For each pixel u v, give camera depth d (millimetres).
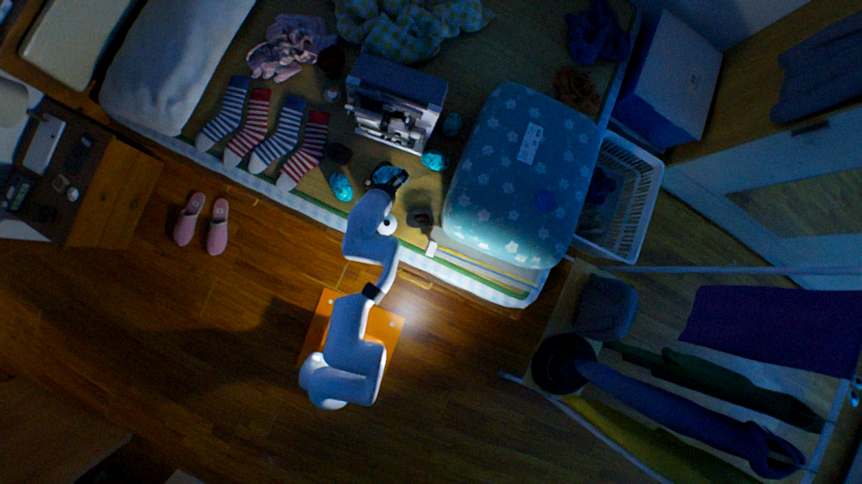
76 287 1684
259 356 1817
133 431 1702
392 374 1903
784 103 1093
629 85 1646
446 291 1952
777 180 1459
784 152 1282
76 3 964
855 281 1808
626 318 1537
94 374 1682
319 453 1839
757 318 922
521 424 1985
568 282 1860
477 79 1481
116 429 1641
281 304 1841
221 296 1801
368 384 978
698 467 805
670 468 756
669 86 1572
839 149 1080
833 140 1065
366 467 1869
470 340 1961
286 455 1816
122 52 1203
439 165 1387
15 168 1185
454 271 1449
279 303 1840
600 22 1504
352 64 1416
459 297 1960
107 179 1343
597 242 1936
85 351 1679
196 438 1753
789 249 1917
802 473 2302
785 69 1136
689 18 1616
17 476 999
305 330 1853
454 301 1956
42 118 1165
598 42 1487
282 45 1326
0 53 797
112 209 1451
